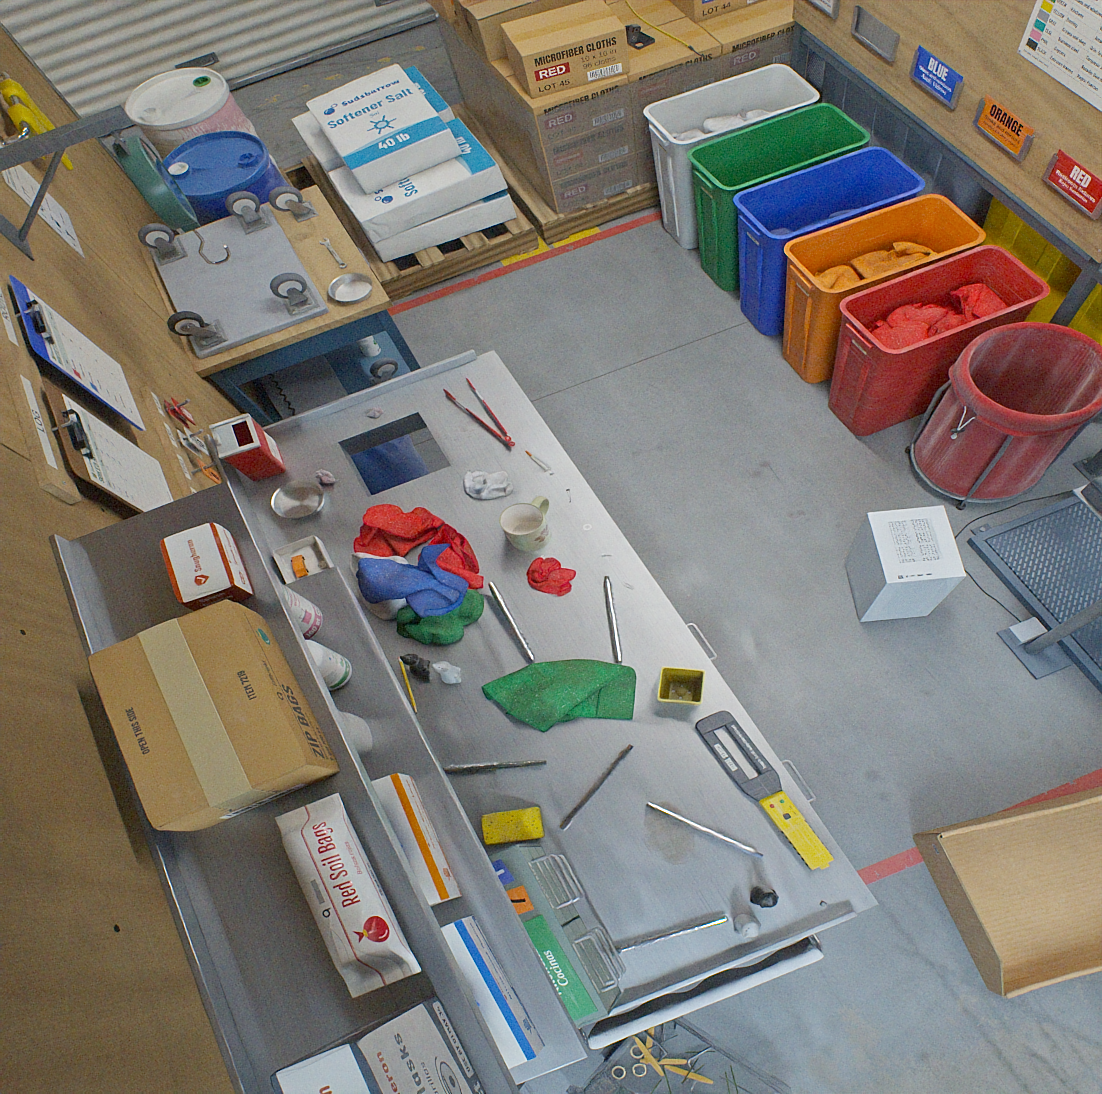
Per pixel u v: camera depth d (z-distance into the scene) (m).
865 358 2.626
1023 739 2.577
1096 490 1.900
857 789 2.574
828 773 2.604
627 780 1.840
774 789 1.776
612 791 1.834
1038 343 2.521
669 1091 2.273
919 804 2.535
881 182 2.927
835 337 2.893
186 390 2.351
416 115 3.233
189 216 1.746
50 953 0.745
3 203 1.787
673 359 3.312
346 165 3.290
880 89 2.771
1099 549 2.745
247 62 4.279
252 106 4.284
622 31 2.850
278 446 2.318
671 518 3.027
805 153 3.140
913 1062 2.258
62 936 0.771
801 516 2.973
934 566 2.372
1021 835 2.461
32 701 0.935
